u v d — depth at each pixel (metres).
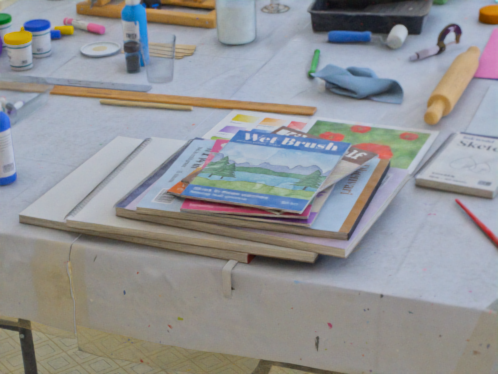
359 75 2.849
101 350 3.394
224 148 2.407
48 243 2.351
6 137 2.512
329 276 2.177
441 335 2.091
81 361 3.356
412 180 2.461
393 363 2.148
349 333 2.162
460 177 2.416
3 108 2.847
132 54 3.026
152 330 2.328
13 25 3.348
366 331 2.144
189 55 3.082
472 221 2.308
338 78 2.813
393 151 2.566
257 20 3.263
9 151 2.527
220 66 3.014
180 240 2.266
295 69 2.969
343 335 2.167
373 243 2.263
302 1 3.363
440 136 2.616
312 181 2.275
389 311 2.118
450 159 2.481
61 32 3.249
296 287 2.175
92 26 3.247
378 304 2.124
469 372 2.099
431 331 2.096
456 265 2.182
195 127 2.730
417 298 2.101
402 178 2.360
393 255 2.224
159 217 2.293
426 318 2.094
